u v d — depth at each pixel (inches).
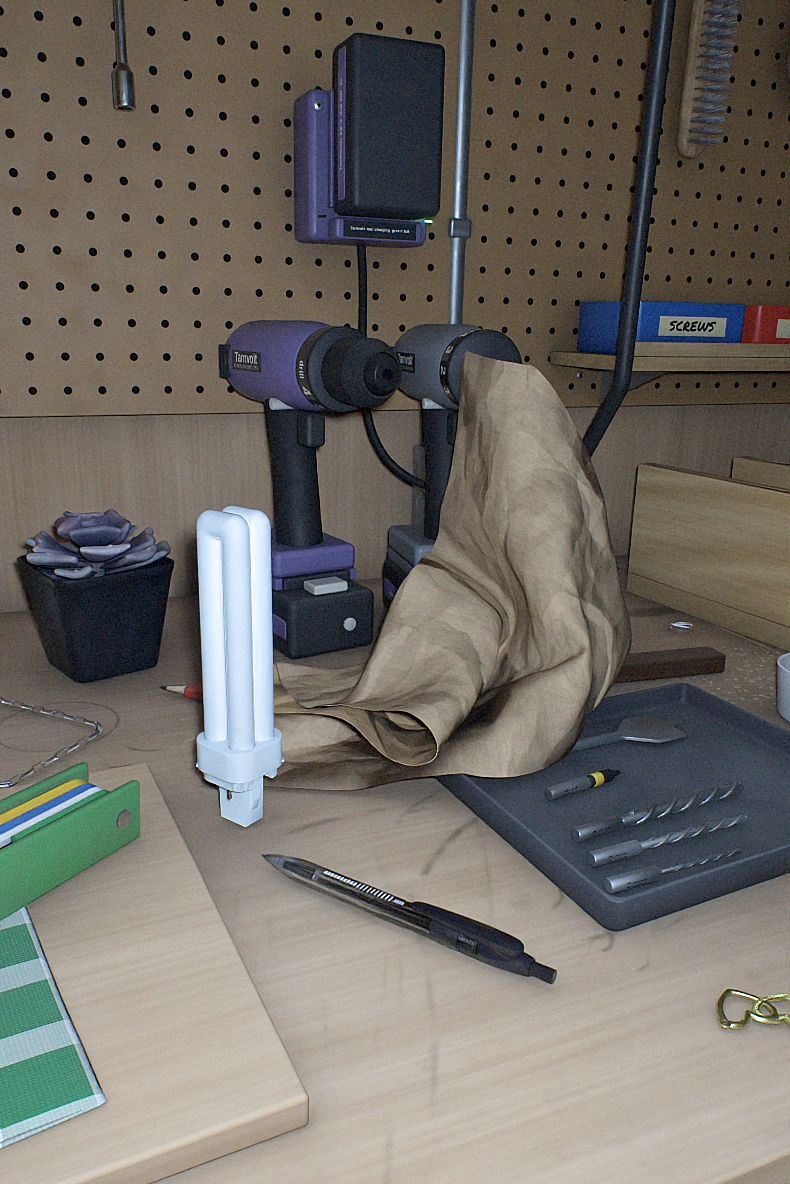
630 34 31.85
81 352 27.79
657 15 25.26
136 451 30.23
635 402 36.06
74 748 20.40
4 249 26.27
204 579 16.16
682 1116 11.35
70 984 12.67
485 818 17.74
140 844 16.05
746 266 36.36
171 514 31.24
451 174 30.73
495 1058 12.18
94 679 24.16
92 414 28.39
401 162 26.06
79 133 26.21
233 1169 10.51
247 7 27.01
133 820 15.99
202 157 27.63
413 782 19.40
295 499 26.67
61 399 27.93
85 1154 10.12
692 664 25.43
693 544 30.48
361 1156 10.71
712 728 22.04
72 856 14.81
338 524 33.73
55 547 23.68
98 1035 11.79
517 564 21.35
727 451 39.88
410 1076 11.86
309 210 27.64
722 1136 11.08
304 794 18.81
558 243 32.94
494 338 24.40
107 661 24.20
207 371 29.39
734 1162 10.74
